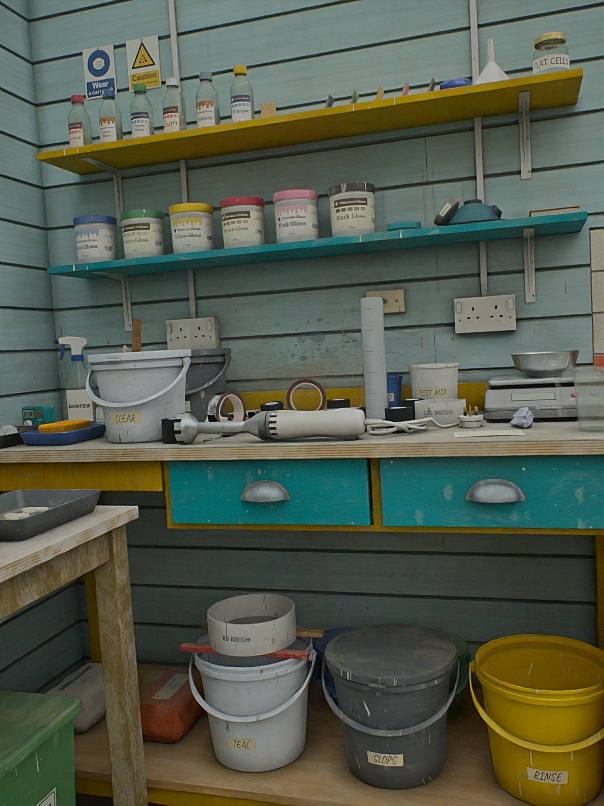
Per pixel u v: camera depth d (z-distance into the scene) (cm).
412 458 136.1
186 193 204.2
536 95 166.6
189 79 202.3
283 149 196.2
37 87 215.5
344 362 196.9
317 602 205.5
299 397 199.4
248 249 180.5
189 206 188.3
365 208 177.3
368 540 199.6
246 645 157.5
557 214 159.7
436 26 182.3
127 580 145.8
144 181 208.5
